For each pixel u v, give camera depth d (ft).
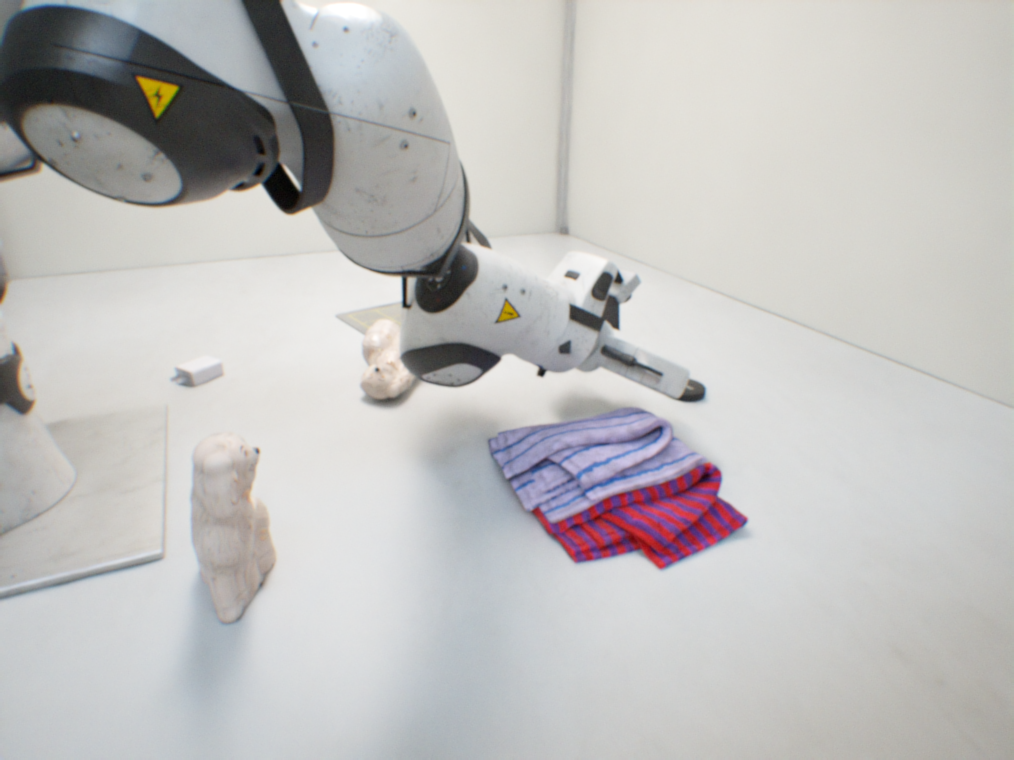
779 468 2.224
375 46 1.115
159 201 1.074
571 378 2.889
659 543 1.774
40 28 0.860
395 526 1.897
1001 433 2.480
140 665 1.425
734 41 3.698
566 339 2.067
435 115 1.252
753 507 2.012
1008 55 2.484
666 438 1.979
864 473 2.202
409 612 1.587
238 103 0.996
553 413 2.575
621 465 1.907
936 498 2.071
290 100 1.058
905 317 3.052
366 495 2.039
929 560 1.792
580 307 2.054
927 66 2.765
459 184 1.451
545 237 5.623
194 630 1.521
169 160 0.972
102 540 1.770
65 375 2.831
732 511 1.910
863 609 1.618
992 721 1.327
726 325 3.581
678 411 2.609
